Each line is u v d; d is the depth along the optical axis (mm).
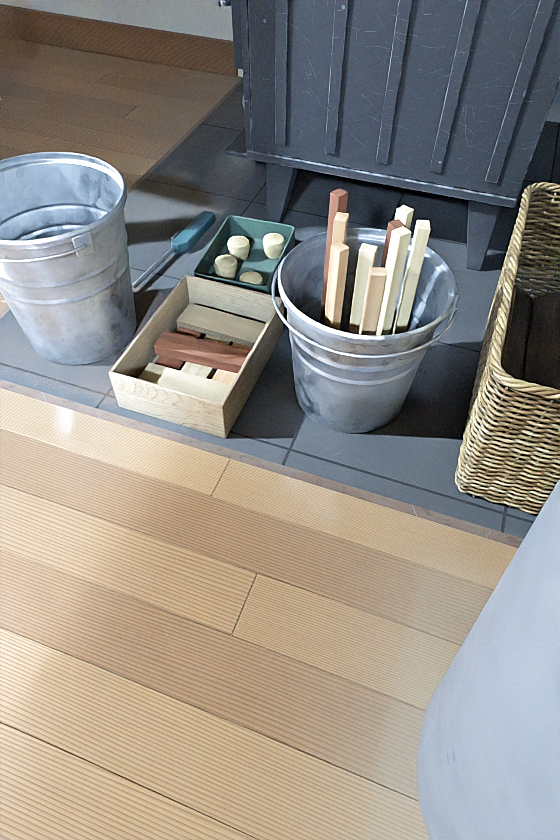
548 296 923
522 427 645
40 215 930
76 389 907
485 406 654
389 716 624
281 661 659
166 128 1513
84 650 665
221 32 1663
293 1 870
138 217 1222
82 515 778
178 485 810
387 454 832
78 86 1671
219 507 787
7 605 699
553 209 873
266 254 1126
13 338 980
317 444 842
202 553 744
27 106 1582
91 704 630
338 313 737
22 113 1555
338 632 681
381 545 753
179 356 911
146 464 832
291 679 647
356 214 1238
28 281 793
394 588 716
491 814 370
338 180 1329
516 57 826
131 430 871
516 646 310
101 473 821
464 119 905
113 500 793
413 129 941
